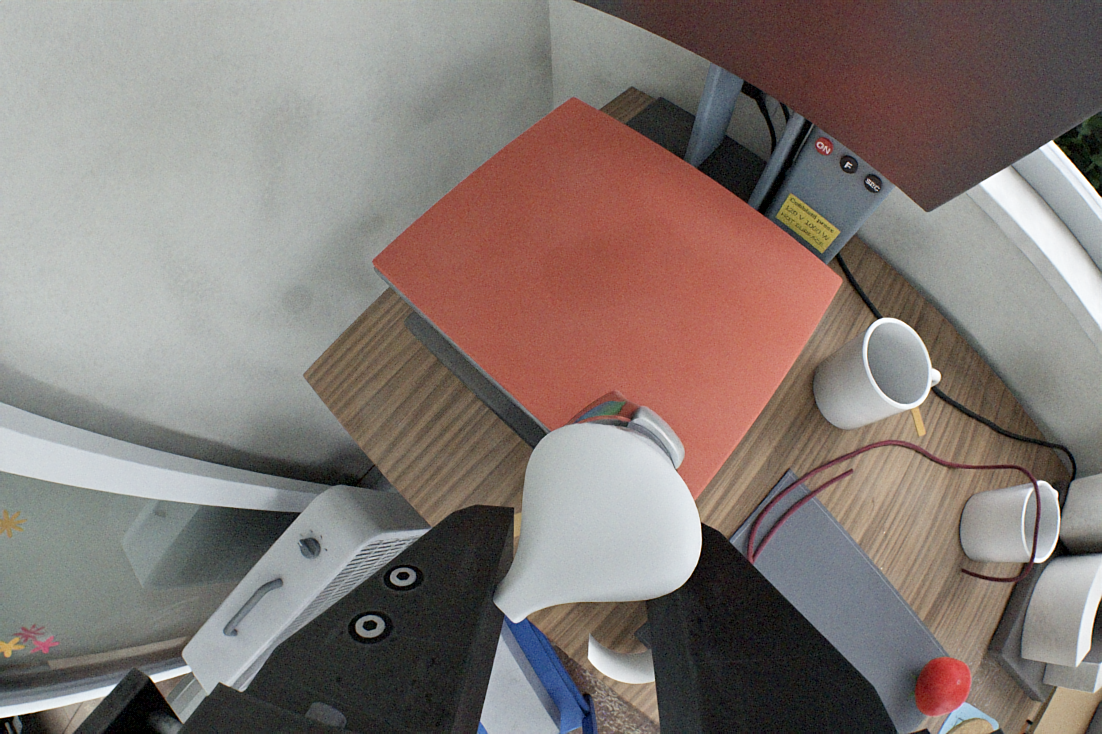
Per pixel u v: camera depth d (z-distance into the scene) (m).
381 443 0.415
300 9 0.315
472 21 0.481
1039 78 0.068
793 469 0.384
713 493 0.383
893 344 0.349
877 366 0.383
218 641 0.572
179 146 0.315
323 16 0.339
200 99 0.302
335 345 0.450
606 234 0.337
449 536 0.099
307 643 0.063
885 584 0.333
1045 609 0.240
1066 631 0.198
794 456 0.388
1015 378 0.385
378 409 0.426
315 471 0.947
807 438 0.392
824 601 0.336
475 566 0.090
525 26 0.550
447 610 0.076
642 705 0.324
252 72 0.326
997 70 0.083
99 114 0.227
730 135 0.527
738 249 0.328
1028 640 0.245
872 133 0.187
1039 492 0.251
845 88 0.171
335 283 0.636
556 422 0.294
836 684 0.055
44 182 0.214
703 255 0.327
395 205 0.628
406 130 0.542
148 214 0.329
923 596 0.326
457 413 0.421
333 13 0.344
